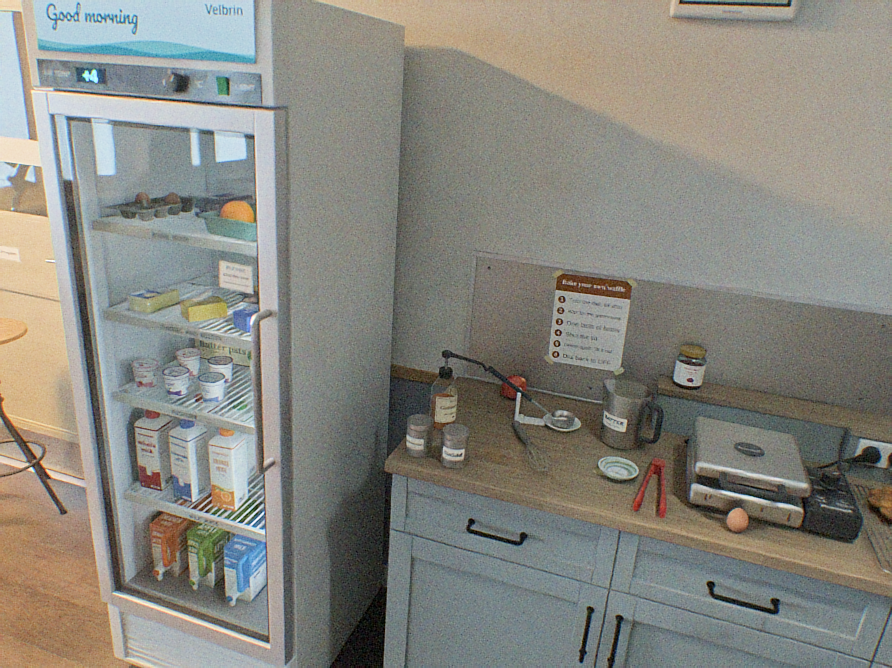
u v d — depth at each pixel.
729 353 1.840
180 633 1.957
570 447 1.747
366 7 1.878
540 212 1.895
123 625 2.023
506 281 1.988
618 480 1.608
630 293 1.877
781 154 1.655
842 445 1.720
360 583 2.241
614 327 1.922
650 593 1.514
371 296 1.909
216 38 1.298
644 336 1.903
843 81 1.568
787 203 1.684
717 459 1.487
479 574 1.656
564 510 1.504
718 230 1.756
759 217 1.715
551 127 1.815
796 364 1.792
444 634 1.763
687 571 1.475
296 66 1.349
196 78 1.339
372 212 1.816
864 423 1.694
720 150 1.697
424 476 1.602
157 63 1.361
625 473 1.625
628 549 1.497
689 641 1.528
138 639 2.032
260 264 1.426
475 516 1.615
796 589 1.405
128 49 1.369
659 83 1.696
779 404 1.770
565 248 1.904
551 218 1.890
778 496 1.383
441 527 1.655
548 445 1.749
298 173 1.426
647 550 1.483
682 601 1.494
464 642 1.749
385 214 1.901
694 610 1.491
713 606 1.472
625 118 1.747
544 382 2.048
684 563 1.472
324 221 1.571
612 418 1.735
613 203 1.823
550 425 1.848
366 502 2.161
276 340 1.474
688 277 1.818
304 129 1.418
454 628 1.746
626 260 1.858
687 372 1.805
